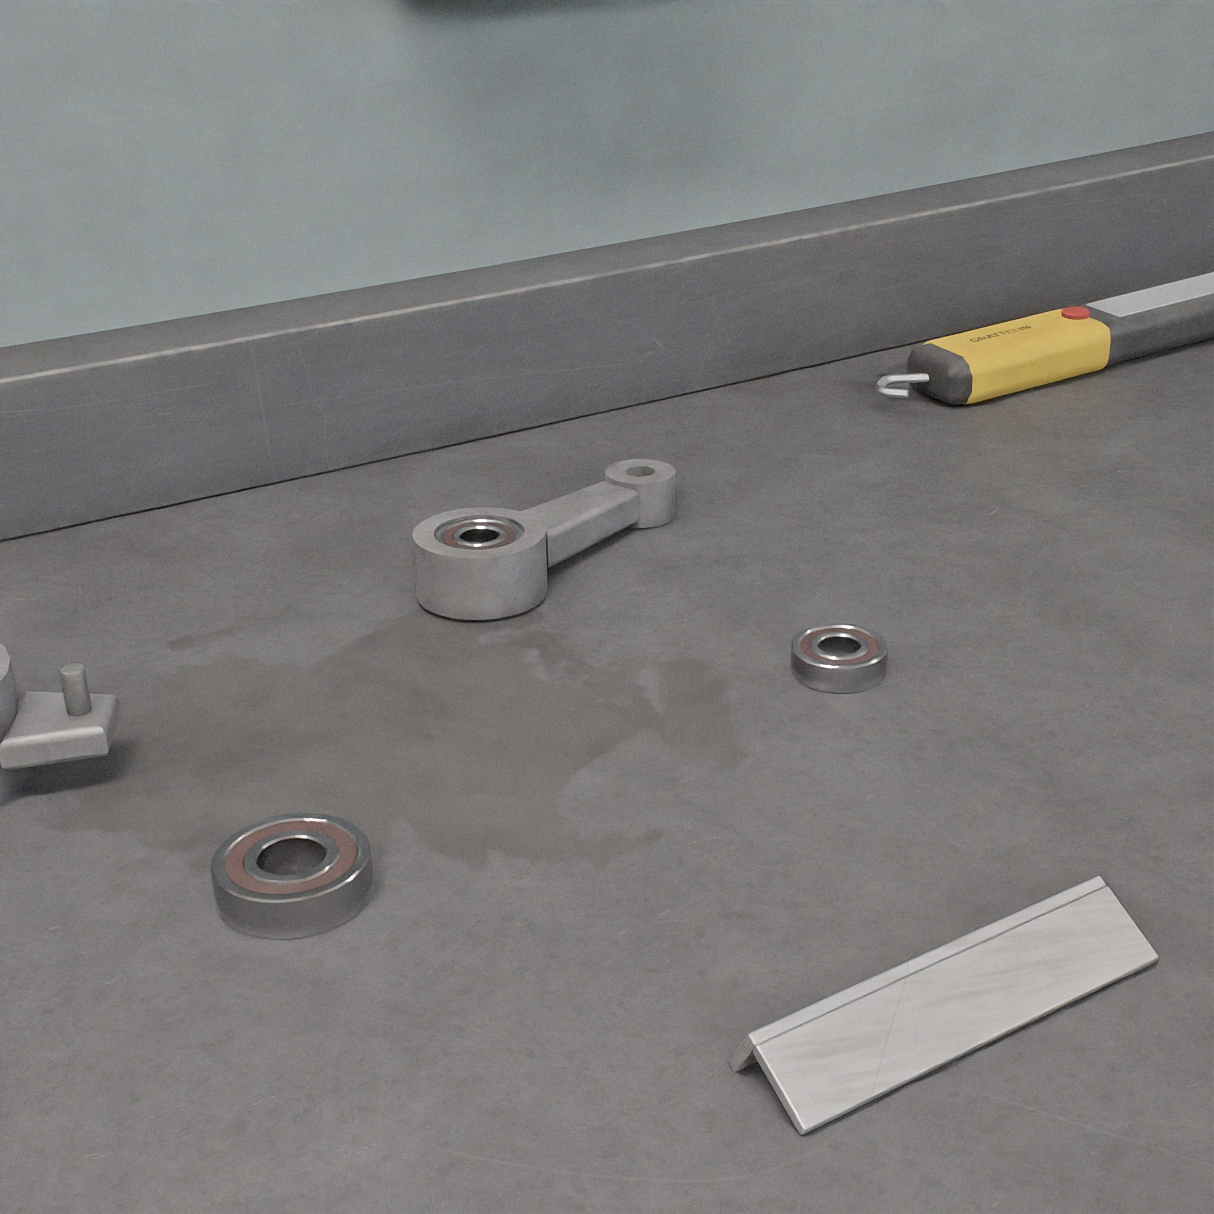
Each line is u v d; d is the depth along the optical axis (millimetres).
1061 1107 496
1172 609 740
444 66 872
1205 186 1074
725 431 914
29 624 748
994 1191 470
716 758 649
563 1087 505
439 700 689
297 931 564
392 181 880
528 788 635
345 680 703
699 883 585
